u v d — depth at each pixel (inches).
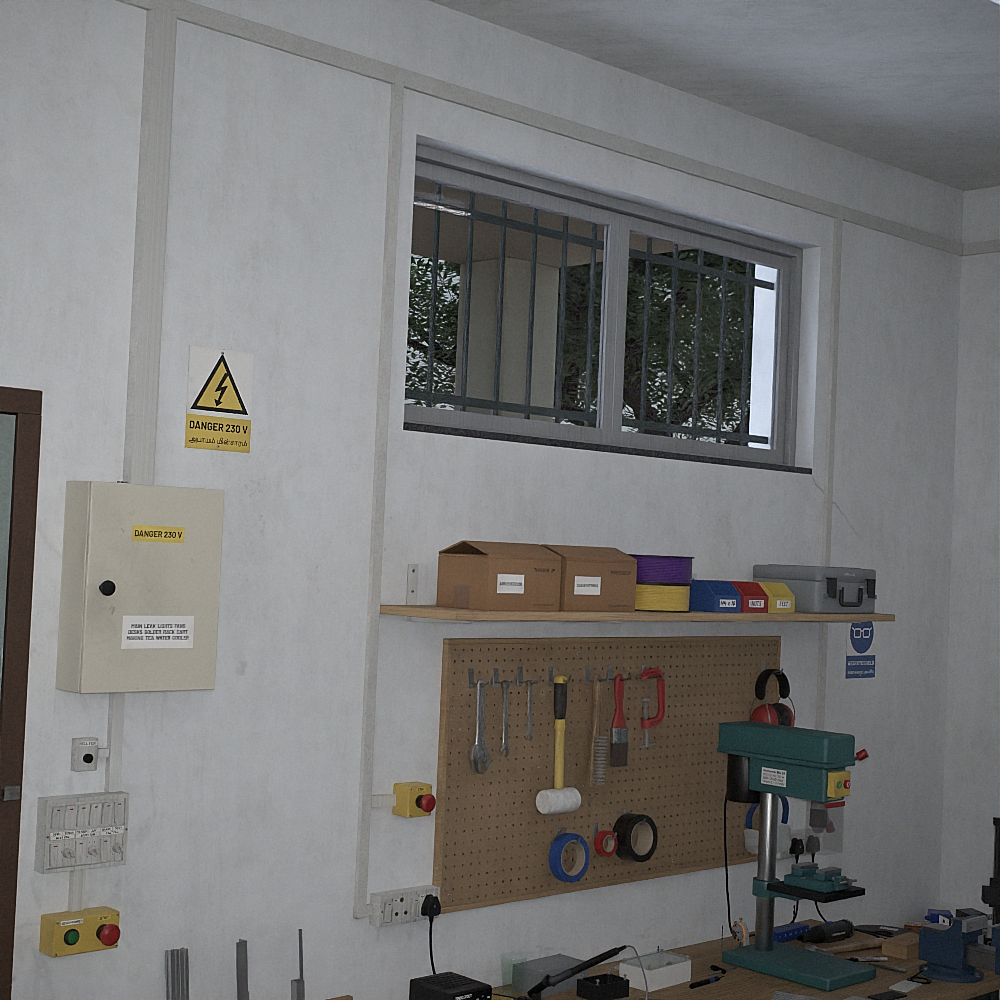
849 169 179.95
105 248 115.47
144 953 118.02
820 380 176.33
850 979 147.17
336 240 129.93
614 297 157.67
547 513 146.93
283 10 126.17
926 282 191.13
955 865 192.63
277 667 126.13
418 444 136.11
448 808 137.92
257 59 124.50
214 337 121.92
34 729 111.85
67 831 112.04
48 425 112.46
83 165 114.22
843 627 179.64
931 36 140.23
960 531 194.59
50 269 112.49
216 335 122.04
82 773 114.44
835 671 178.62
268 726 125.57
